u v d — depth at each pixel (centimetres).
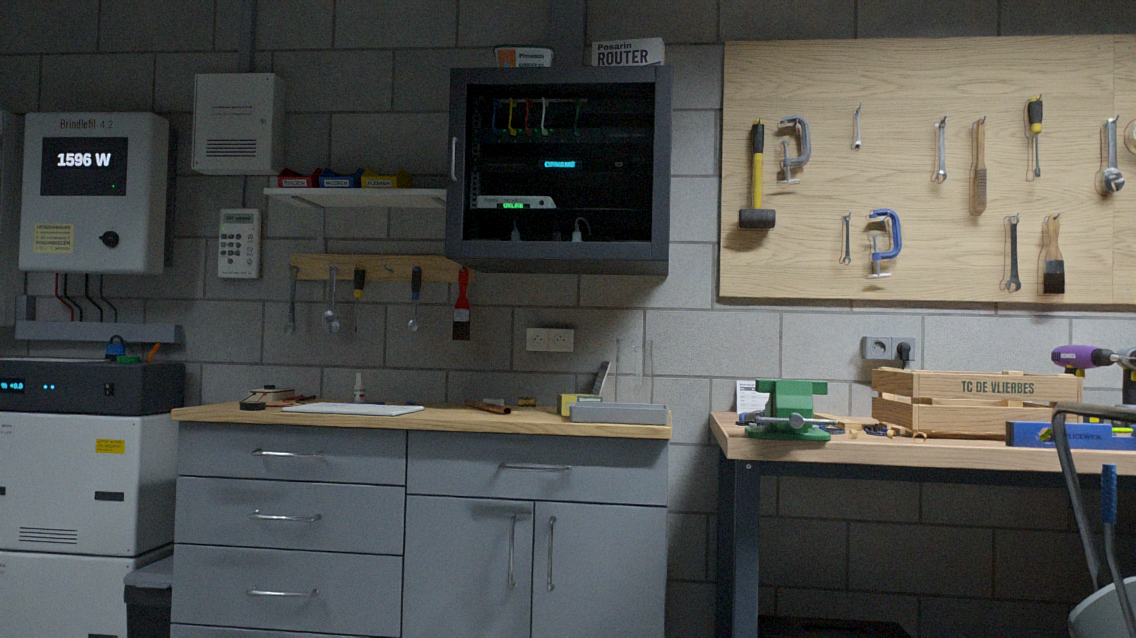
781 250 240.6
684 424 244.1
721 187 245.2
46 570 238.6
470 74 210.1
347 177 238.4
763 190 241.8
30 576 239.1
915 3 240.6
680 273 245.7
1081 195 231.8
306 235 259.3
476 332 252.1
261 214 260.8
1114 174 227.4
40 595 238.6
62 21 271.3
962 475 173.8
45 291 268.8
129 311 265.2
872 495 237.4
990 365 234.9
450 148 210.0
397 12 258.4
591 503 197.4
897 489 236.7
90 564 237.2
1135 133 226.3
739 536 177.3
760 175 237.7
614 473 196.2
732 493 233.5
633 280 247.2
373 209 257.1
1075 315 232.8
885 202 237.8
